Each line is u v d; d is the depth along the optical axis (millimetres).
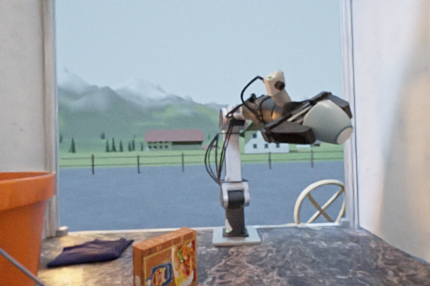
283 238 796
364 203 871
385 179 740
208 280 549
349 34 903
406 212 664
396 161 694
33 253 324
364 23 837
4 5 729
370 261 620
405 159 664
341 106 366
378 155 778
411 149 646
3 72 721
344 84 907
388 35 714
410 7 639
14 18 761
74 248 728
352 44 914
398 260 622
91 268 622
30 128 810
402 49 665
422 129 615
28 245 311
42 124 864
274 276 559
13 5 759
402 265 595
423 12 601
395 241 704
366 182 855
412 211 647
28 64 808
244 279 549
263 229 891
